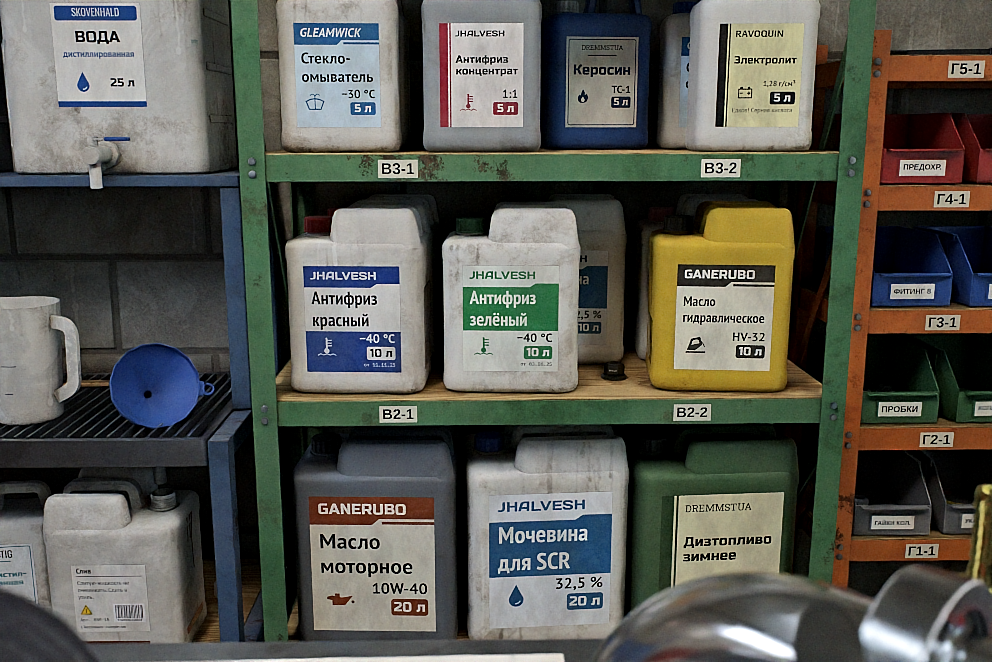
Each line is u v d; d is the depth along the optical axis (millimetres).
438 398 1599
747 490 1686
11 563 1728
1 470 2074
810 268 2006
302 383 1619
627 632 249
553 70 1730
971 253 1957
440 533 1685
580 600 1735
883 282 1735
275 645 373
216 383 1934
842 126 1507
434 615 1715
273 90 1923
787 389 1652
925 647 188
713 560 1708
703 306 1603
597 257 1782
